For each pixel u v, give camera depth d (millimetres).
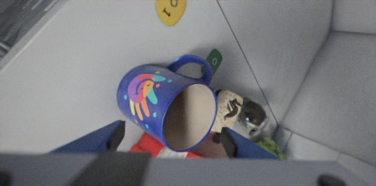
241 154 105
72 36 205
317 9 655
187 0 290
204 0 313
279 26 506
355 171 560
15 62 180
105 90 245
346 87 691
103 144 92
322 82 738
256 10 417
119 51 243
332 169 55
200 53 340
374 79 663
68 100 219
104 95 246
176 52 304
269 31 479
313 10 634
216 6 334
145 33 260
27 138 203
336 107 674
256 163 53
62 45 201
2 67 178
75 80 218
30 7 436
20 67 183
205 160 51
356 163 568
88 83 229
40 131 209
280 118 704
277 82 597
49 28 190
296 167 54
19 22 400
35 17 346
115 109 262
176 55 306
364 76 682
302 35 628
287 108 725
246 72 460
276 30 501
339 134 630
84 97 230
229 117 373
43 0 401
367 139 591
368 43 732
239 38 404
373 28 726
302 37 633
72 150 81
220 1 337
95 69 230
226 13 356
